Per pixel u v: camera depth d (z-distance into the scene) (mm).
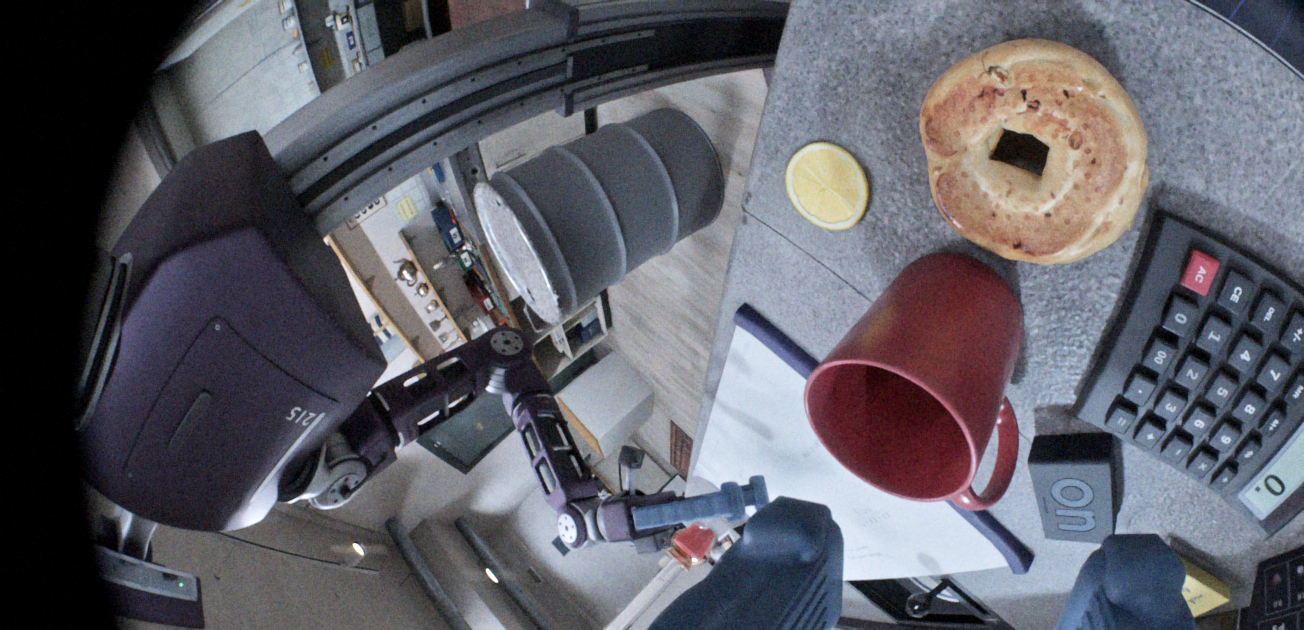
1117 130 70
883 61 130
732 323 348
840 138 172
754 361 353
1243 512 91
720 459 602
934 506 312
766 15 495
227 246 73
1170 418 117
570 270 1154
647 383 3876
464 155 1229
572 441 538
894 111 145
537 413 512
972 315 142
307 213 202
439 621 2791
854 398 200
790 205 222
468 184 1350
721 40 493
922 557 385
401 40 1722
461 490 3739
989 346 137
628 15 344
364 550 1772
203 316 70
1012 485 242
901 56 123
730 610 58
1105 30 62
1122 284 121
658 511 379
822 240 225
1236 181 56
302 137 146
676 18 394
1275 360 62
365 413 337
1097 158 82
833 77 149
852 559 524
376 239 1487
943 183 133
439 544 3268
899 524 372
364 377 250
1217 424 99
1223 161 57
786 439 412
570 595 4868
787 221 232
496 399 3437
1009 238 126
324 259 210
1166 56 51
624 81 443
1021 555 268
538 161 1079
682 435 4213
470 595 3136
